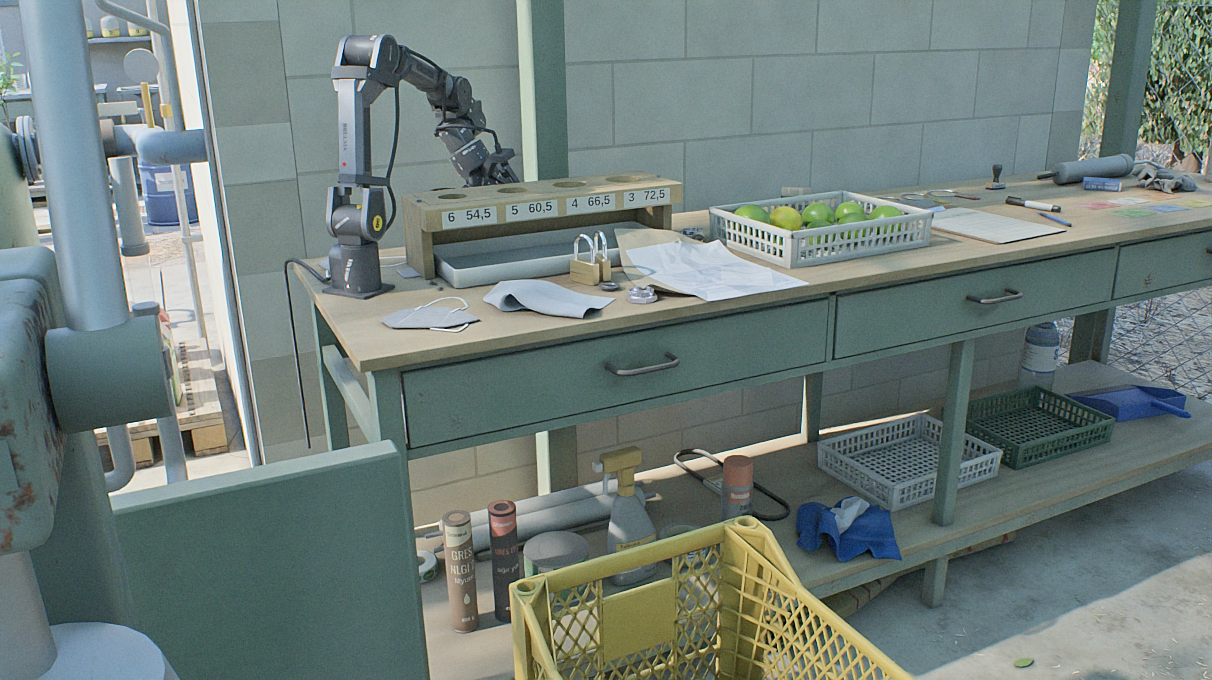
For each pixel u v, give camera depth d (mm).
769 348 1655
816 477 2298
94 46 7437
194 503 447
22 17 245
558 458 2300
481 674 1630
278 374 2074
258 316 2017
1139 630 2039
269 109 1904
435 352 1351
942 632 2057
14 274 262
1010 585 2218
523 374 1453
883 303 1745
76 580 292
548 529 2040
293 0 1862
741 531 1267
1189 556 2309
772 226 1738
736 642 1319
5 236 2008
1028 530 2450
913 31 2571
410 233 1729
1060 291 1965
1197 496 2594
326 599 494
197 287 3702
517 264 1659
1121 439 2460
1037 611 2118
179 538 449
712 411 2649
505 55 2088
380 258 1841
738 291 1580
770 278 1655
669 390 1585
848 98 2539
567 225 1909
